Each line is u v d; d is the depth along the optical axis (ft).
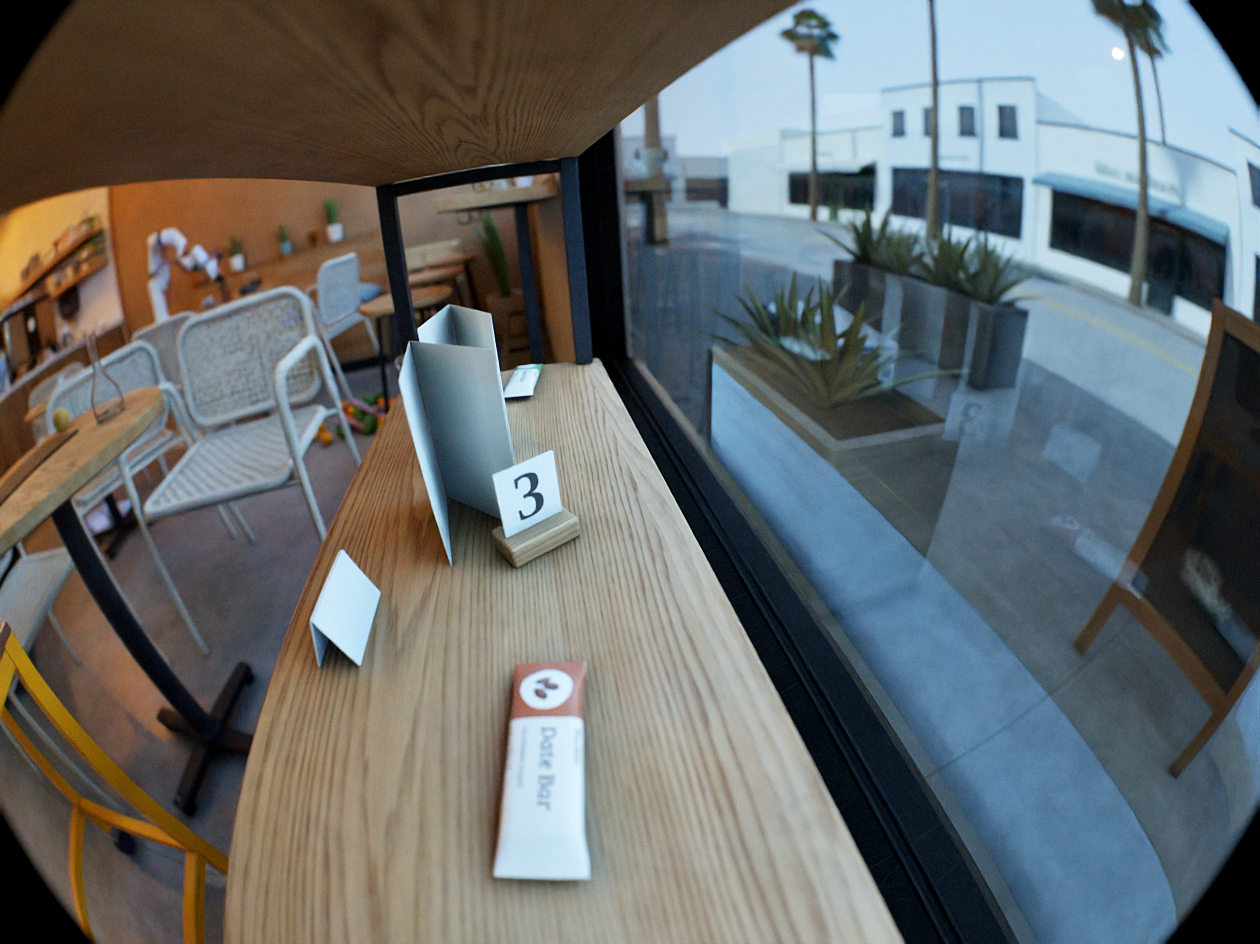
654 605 1.044
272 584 4.132
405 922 0.454
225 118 0.388
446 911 0.483
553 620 1.018
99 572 1.679
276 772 0.644
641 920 0.487
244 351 3.811
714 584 1.088
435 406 1.291
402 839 0.581
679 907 0.502
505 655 0.936
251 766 0.641
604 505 1.386
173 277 9.164
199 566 4.311
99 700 2.366
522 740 0.715
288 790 0.618
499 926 0.472
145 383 3.591
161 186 7.825
